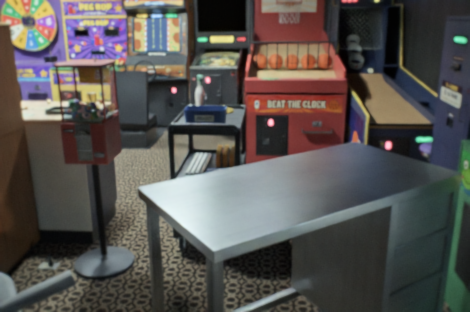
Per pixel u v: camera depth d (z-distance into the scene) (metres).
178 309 2.521
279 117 4.555
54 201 3.177
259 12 6.429
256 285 2.736
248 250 1.388
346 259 1.980
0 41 2.708
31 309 2.534
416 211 1.836
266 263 2.975
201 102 3.372
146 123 5.419
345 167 2.014
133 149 5.503
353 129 4.322
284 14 6.409
